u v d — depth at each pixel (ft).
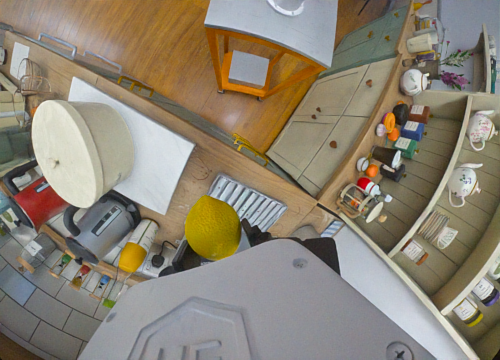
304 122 2.874
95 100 0.551
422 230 0.703
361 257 1.544
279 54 2.009
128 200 1.016
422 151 1.147
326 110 2.253
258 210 1.304
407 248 0.769
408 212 1.146
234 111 3.531
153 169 0.904
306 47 0.807
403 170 1.254
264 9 0.613
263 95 2.886
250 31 0.702
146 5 1.466
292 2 0.510
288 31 0.727
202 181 1.130
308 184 1.927
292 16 0.646
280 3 0.550
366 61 1.544
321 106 2.499
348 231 2.030
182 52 2.499
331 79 2.498
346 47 2.224
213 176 1.129
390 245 1.197
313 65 0.993
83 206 0.480
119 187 0.893
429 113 0.909
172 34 2.175
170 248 1.461
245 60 2.158
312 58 0.875
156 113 0.808
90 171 0.420
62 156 0.328
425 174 1.036
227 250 0.296
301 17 0.663
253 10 0.611
